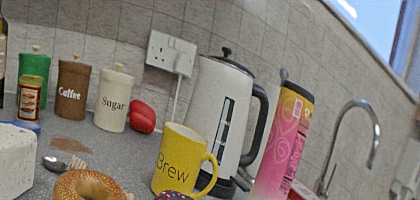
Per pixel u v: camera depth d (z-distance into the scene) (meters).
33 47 0.634
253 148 0.417
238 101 0.355
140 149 0.551
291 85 0.174
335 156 0.472
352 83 0.350
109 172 0.423
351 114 0.386
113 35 0.665
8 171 0.286
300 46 0.437
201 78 0.409
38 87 0.540
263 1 0.453
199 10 0.552
